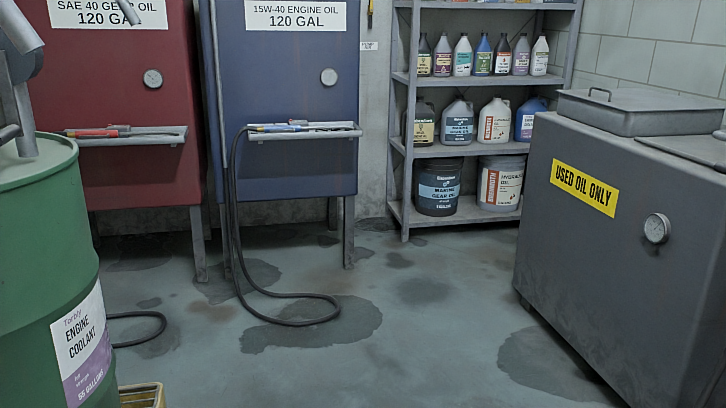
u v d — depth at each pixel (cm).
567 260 209.7
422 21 318.4
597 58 285.9
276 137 230.2
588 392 199.1
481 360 215.5
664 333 162.7
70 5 214.3
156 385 178.1
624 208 176.3
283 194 261.5
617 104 190.2
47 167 108.1
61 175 112.5
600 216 188.5
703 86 222.2
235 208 243.6
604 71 281.2
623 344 181.0
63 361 117.4
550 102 331.7
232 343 223.3
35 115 225.4
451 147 315.1
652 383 169.0
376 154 341.5
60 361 116.6
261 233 328.8
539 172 225.7
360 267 288.9
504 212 335.3
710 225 144.2
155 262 290.5
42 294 110.1
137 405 180.3
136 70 227.8
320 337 228.3
